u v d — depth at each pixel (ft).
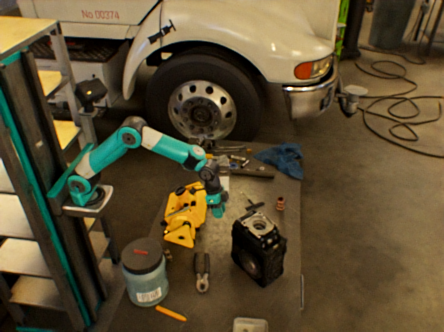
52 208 5.065
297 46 9.291
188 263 5.227
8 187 4.741
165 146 4.417
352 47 18.327
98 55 10.413
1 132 4.167
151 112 10.879
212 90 10.446
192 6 9.031
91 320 6.835
